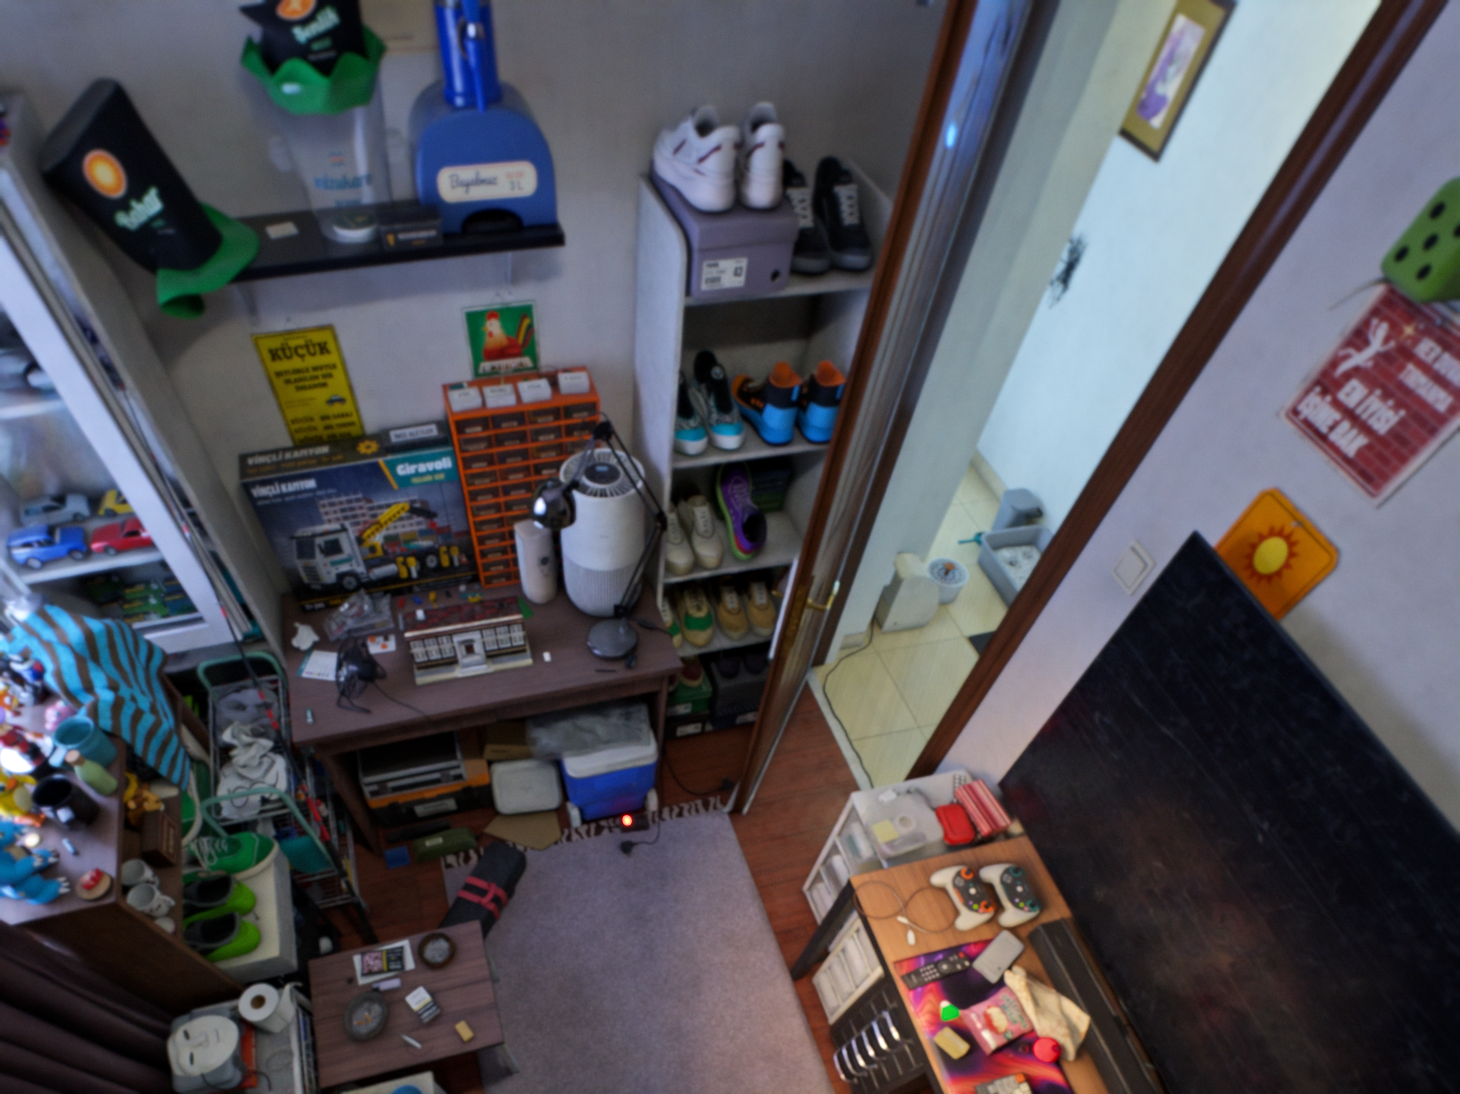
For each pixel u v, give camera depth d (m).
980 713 2.032
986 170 1.611
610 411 1.993
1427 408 0.942
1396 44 0.874
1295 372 1.085
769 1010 2.438
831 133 1.555
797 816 2.775
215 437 1.781
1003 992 1.703
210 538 1.755
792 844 2.722
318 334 1.644
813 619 2.339
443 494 1.955
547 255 1.628
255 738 2.015
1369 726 1.108
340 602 2.170
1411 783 0.992
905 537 3.018
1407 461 0.977
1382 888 1.060
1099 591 1.543
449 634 1.970
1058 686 1.725
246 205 1.415
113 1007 1.535
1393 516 1.013
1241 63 2.158
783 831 2.745
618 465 1.891
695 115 1.316
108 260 1.414
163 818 1.675
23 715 1.573
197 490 1.658
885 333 1.309
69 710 1.529
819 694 3.036
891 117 1.555
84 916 1.404
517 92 1.343
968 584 3.358
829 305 1.799
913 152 1.049
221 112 1.292
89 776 1.432
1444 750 1.022
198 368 1.641
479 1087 2.310
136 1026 1.601
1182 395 1.255
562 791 2.794
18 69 1.180
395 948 2.041
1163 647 1.325
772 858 2.694
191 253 1.302
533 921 2.552
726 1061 2.361
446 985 2.008
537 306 1.716
